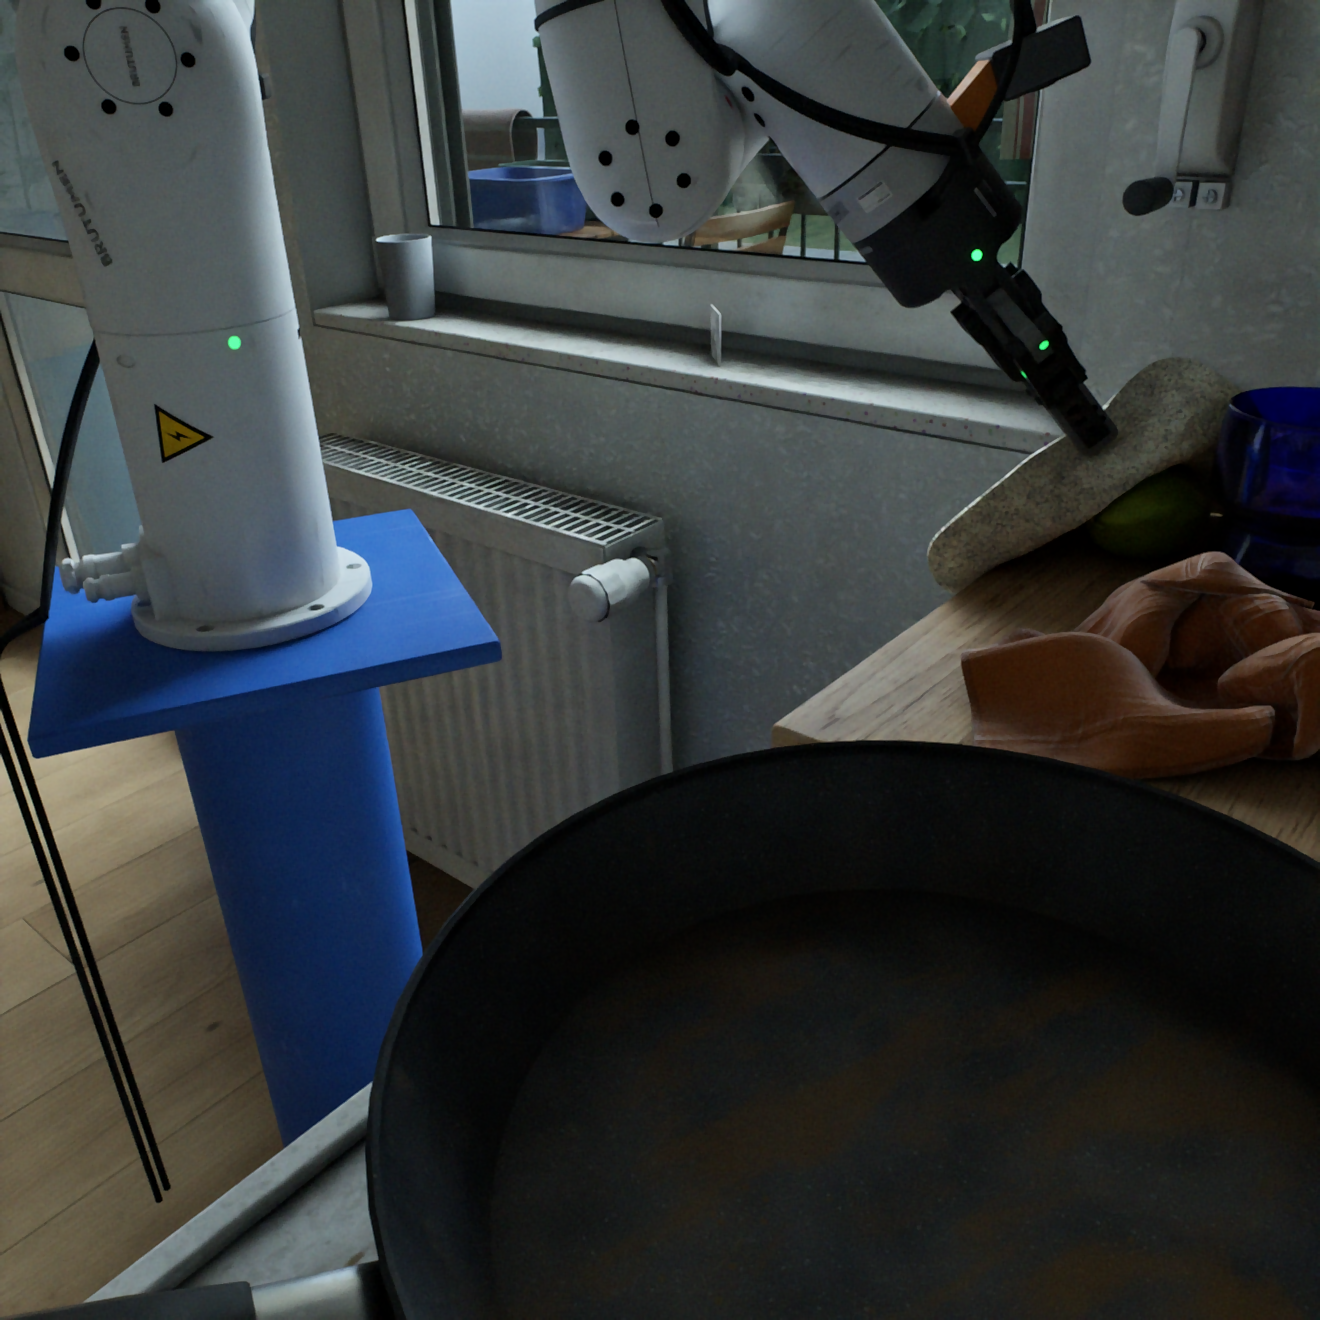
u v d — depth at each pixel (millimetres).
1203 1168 301
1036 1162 304
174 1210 1356
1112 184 901
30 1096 1516
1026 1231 287
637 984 367
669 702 1326
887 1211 293
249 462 566
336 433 1628
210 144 503
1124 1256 280
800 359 1278
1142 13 845
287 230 1606
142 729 537
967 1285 275
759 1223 291
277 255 554
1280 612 495
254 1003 722
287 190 1572
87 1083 1532
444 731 1574
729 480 1261
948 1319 268
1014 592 632
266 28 1483
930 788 402
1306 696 457
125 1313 217
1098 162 995
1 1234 1336
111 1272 1289
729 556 1303
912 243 569
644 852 384
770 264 1267
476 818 1595
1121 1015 349
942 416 1070
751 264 1279
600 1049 344
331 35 1552
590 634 1294
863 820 404
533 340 1411
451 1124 298
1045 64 545
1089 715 488
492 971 336
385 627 607
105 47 469
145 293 522
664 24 495
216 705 545
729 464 1253
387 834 697
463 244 1548
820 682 1285
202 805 655
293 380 576
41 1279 1284
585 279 1420
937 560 646
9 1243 1326
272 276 551
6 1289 1275
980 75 555
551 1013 351
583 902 368
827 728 513
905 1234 287
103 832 2038
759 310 1274
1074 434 632
